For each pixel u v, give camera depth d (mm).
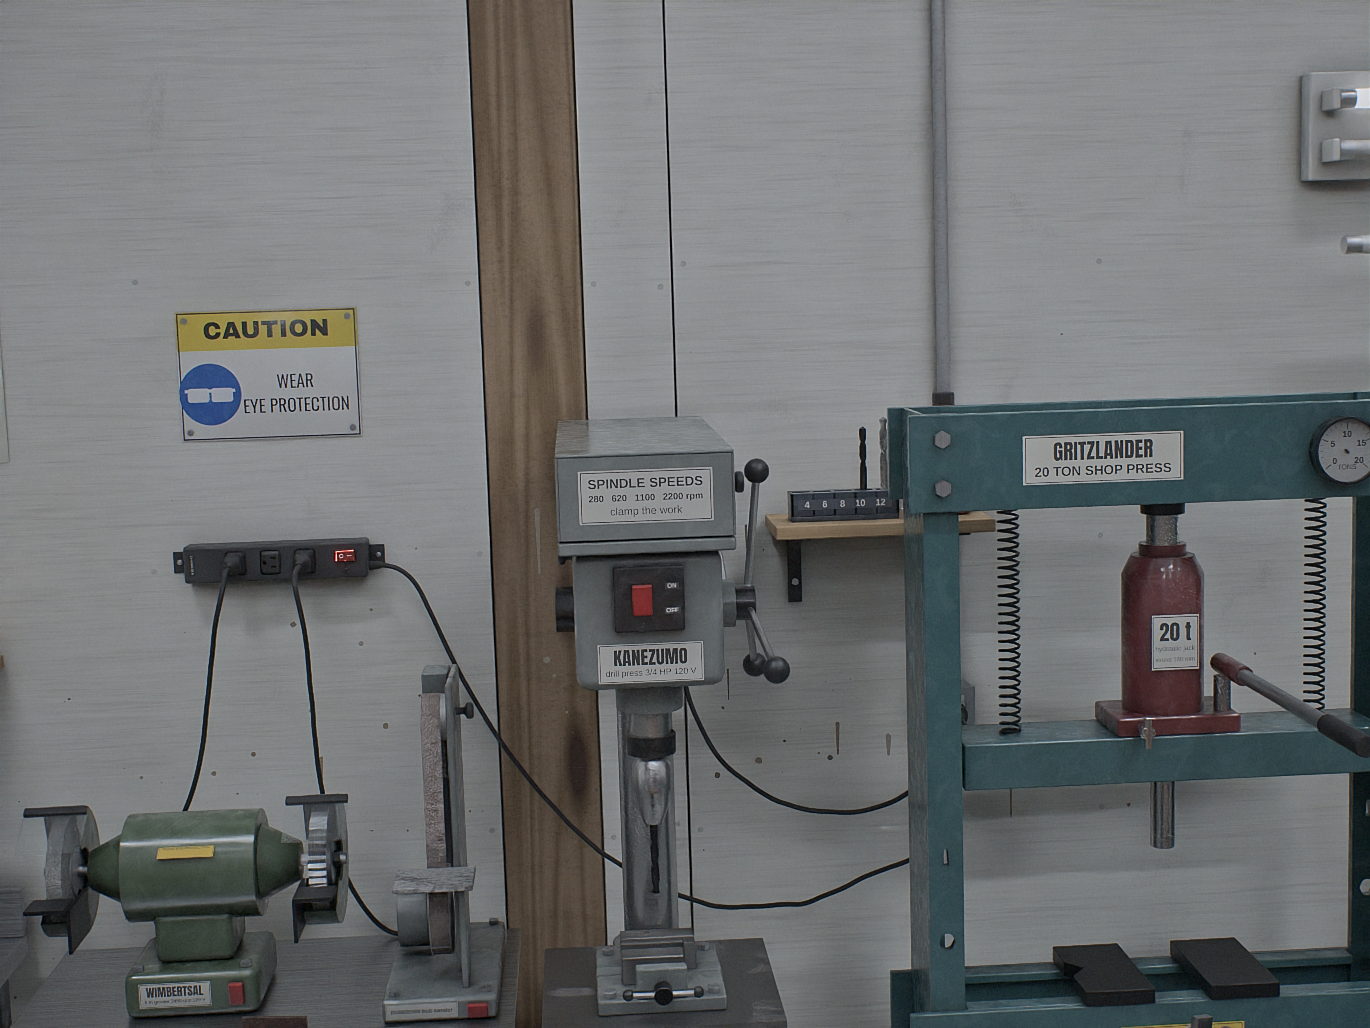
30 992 2753
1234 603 2792
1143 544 2435
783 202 2684
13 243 2627
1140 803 2820
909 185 2692
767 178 2679
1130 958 2591
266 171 2636
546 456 2707
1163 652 2410
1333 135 2685
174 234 2639
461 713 2505
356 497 2697
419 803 2754
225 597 2702
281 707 2726
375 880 2764
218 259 2647
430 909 2465
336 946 2678
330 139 2636
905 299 2711
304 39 2619
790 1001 2823
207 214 2638
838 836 2798
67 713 2708
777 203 2684
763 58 2659
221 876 2425
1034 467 2340
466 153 2650
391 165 2646
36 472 2666
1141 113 2700
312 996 2491
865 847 2802
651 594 2137
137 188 2629
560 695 2749
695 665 2174
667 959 2252
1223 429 2349
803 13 2655
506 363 2688
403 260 2662
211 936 2453
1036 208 2707
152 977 2422
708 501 2132
